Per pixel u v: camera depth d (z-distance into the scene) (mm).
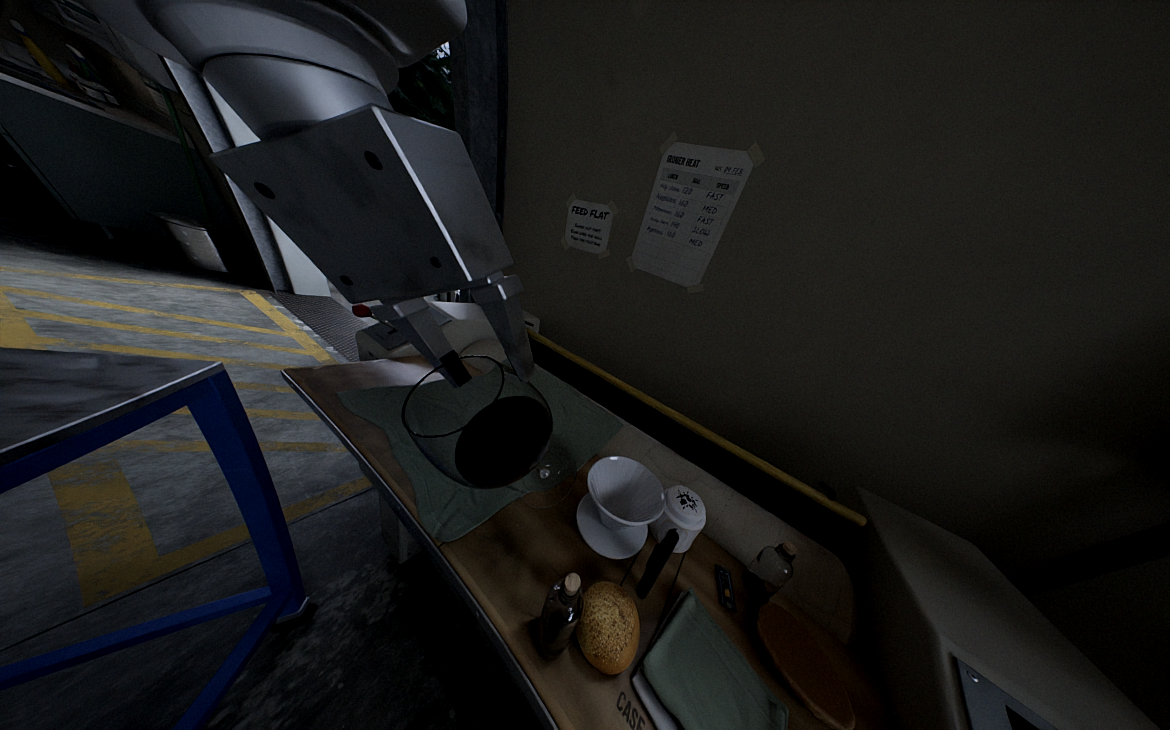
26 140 2430
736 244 668
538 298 1078
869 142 533
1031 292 491
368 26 141
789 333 653
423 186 141
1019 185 477
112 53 2522
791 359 664
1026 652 371
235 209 2819
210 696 687
